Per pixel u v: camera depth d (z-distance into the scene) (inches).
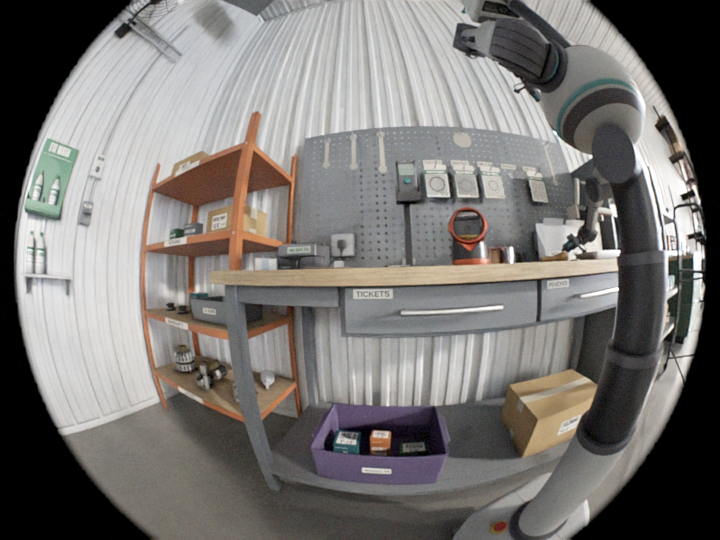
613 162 4.82
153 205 38.61
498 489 14.94
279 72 50.69
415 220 39.63
